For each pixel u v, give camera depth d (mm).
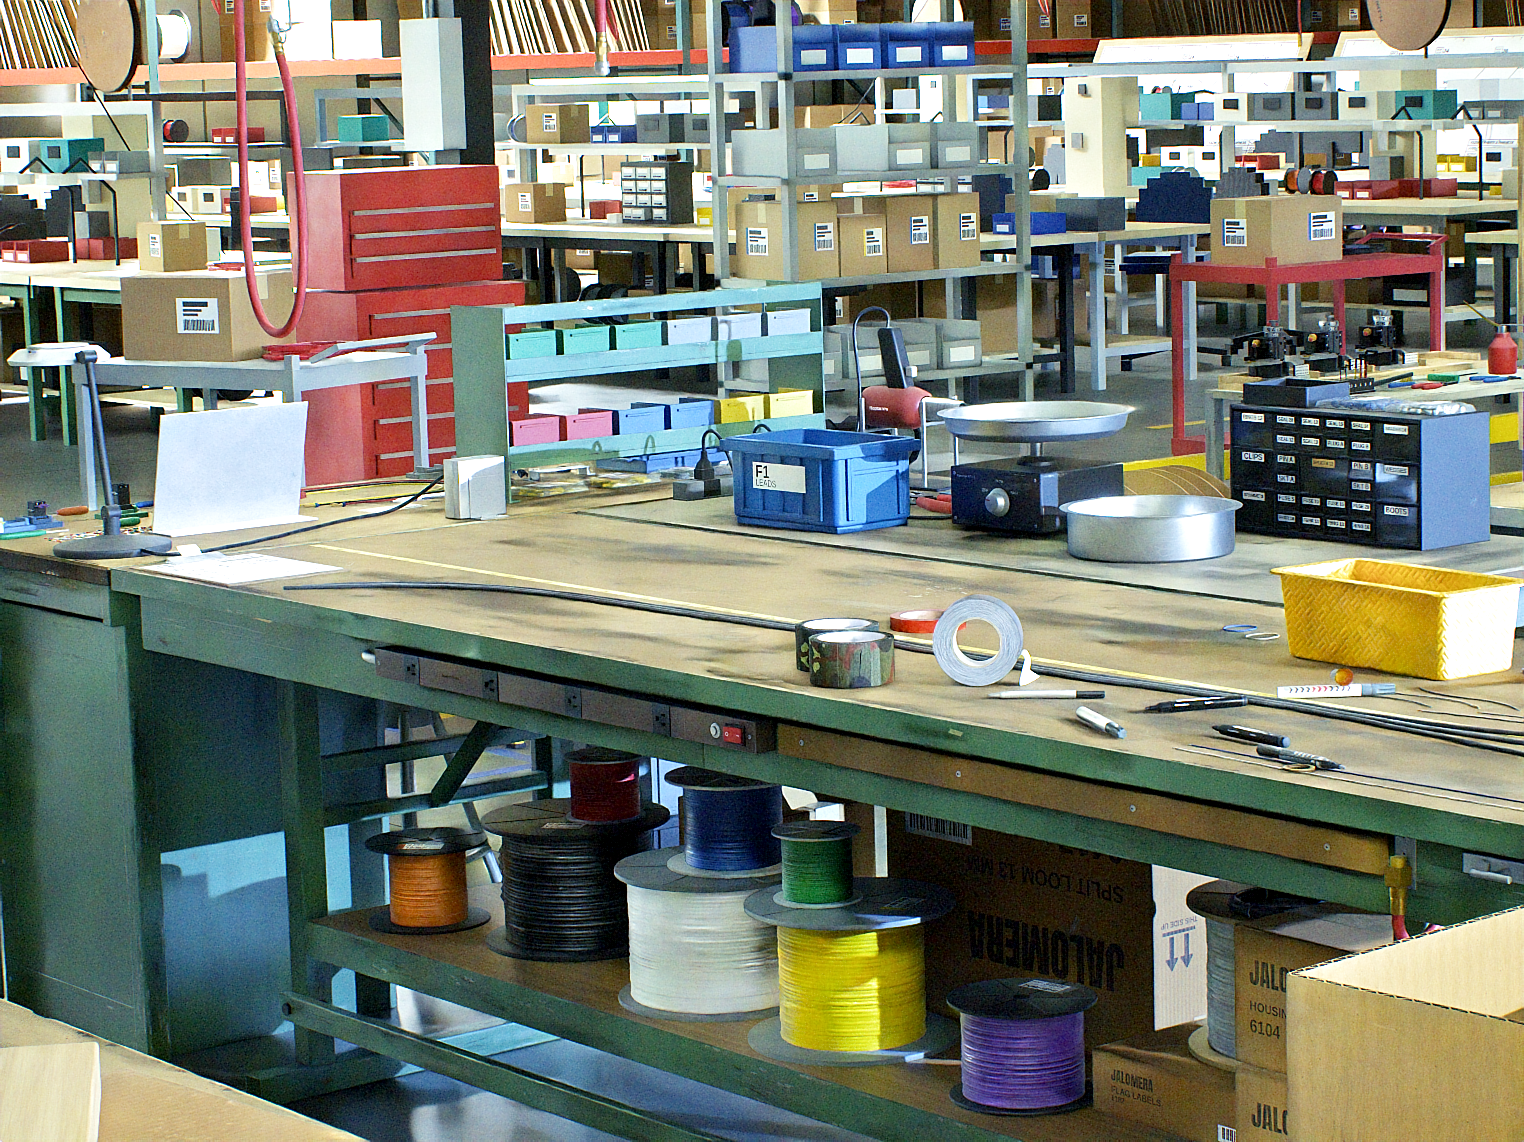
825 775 4669
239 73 6625
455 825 8171
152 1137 2380
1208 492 8640
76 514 6750
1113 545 5708
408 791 6893
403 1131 5832
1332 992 1252
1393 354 9416
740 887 5263
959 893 5232
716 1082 5162
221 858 6344
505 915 5780
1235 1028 4380
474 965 5664
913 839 5295
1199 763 4105
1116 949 4997
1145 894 4942
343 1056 6099
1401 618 4610
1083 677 4659
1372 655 4666
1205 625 5076
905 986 5096
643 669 4884
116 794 6295
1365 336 9359
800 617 5260
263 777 6383
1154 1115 4696
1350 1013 1247
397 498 6833
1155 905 4937
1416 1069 1228
